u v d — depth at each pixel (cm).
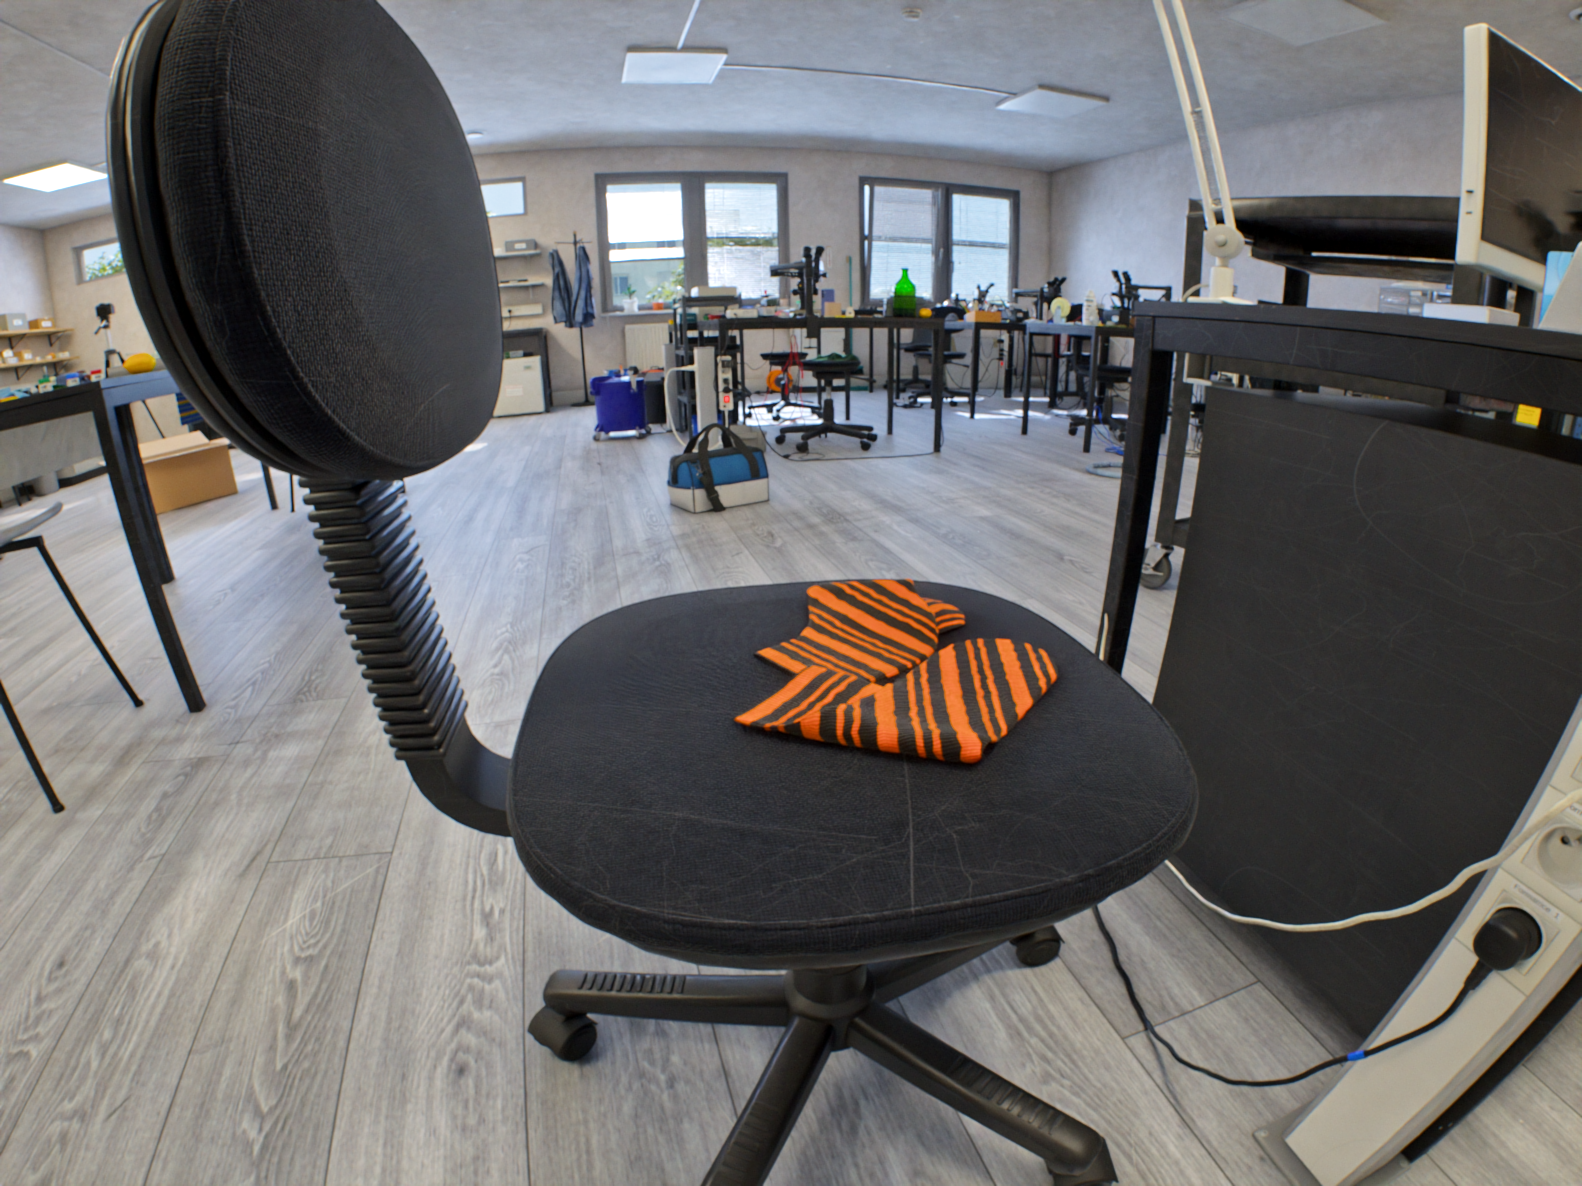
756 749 39.0
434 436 32.2
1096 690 44.7
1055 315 390.8
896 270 692.0
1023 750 38.2
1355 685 59.2
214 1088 54.9
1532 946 30.6
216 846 91.1
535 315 632.0
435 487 328.7
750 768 37.3
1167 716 86.7
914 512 259.4
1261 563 69.2
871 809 34.0
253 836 94.1
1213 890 79.7
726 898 29.2
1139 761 37.2
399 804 104.0
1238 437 69.4
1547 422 100.8
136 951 70.1
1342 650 60.4
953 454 369.9
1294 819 67.3
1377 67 282.5
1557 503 38.7
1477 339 38.8
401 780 110.0
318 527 34.3
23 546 104.0
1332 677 61.8
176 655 122.8
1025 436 432.3
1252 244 157.9
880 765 37.4
